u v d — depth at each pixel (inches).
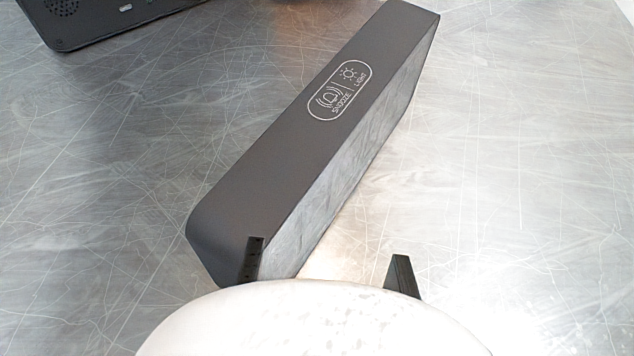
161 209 7.93
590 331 7.07
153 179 8.32
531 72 11.08
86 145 8.71
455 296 7.28
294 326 2.19
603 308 7.32
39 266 7.13
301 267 7.32
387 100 7.25
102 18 10.35
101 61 10.27
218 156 8.76
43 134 8.81
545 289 7.47
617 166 9.31
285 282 2.62
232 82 10.12
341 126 5.60
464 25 12.17
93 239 7.48
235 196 4.84
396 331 2.27
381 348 2.13
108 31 10.69
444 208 8.35
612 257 7.94
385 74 6.29
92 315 6.71
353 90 6.03
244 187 4.92
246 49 10.90
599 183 8.99
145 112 9.37
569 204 8.61
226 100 9.75
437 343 2.32
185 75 10.16
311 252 7.50
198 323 2.35
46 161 8.41
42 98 9.42
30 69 9.94
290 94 10.01
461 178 8.83
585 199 8.71
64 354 6.34
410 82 8.62
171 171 8.46
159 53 10.58
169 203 8.02
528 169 9.09
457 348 2.37
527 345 6.86
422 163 9.00
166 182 8.30
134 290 6.99
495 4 12.95
